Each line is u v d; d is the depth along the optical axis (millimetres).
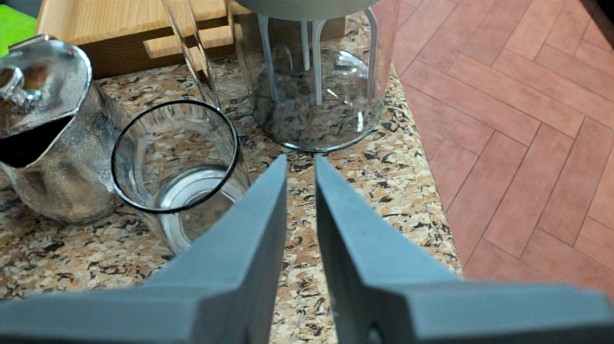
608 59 1624
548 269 1227
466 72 1604
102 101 307
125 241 333
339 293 96
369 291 71
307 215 339
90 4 465
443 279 74
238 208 97
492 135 1463
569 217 1304
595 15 1752
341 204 98
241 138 377
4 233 339
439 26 1728
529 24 1726
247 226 90
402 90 409
